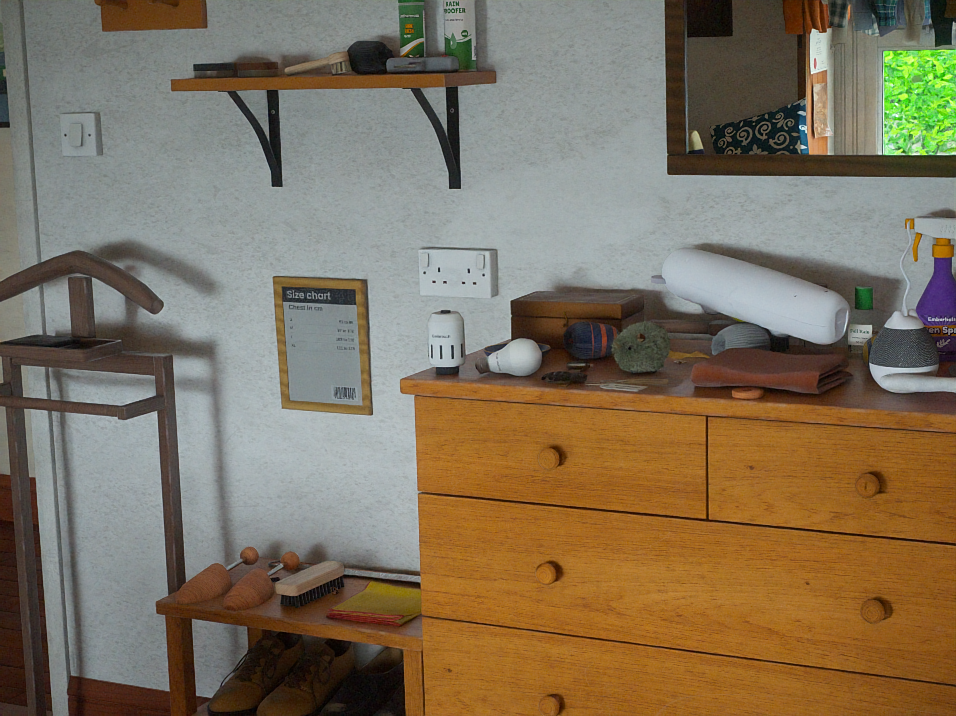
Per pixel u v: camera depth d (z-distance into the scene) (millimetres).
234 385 3595
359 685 3328
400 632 3125
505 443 2794
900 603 2556
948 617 2529
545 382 2773
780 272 2910
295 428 3548
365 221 3399
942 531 2512
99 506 3801
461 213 3306
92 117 3608
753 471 2621
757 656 2667
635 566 2731
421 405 2849
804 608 2622
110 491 3781
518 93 3215
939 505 2507
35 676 3708
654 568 2717
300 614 3239
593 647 2786
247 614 3252
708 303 2974
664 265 3040
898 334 2581
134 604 3804
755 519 2632
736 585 2663
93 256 3458
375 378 3447
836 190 2990
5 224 5617
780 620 2641
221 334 3588
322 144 3412
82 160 3668
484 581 2852
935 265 2841
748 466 2623
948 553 2513
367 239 3403
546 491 2777
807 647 2630
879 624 2575
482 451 2815
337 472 3522
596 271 3206
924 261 2946
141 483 3741
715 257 2983
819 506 2585
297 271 3485
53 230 3732
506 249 3278
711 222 3096
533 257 3257
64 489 3836
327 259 3450
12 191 5583
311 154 3426
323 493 3544
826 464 2570
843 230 2996
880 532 2552
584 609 2782
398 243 3375
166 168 3580
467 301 3331
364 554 3526
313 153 3424
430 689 2932
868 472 2545
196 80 3274
